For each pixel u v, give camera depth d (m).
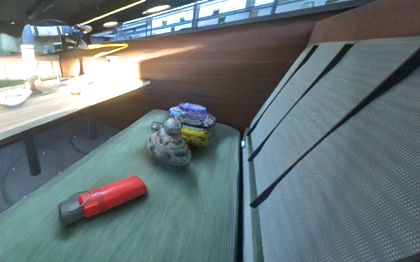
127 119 1.175
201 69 0.712
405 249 0.095
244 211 0.341
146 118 0.775
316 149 0.201
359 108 0.174
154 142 0.436
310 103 0.266
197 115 0.567
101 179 0.399
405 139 0.124
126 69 1.067
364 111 0.169
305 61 0.381
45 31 0.690
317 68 0.313
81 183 0.392
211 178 0.385
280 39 0.513
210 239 0.262
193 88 0.758
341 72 0.241
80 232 0.279
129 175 0.405
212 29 0.647
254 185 0.353
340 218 0.136
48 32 0.698
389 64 0.176
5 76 1.376
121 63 1.090
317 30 0.419
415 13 0.180
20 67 1.478
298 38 0.484
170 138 0.412
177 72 0.801
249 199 0.325
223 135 0.575
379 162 0.131
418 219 0.097
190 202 0.325
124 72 1.088
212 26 0.629
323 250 0.137
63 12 4.043
